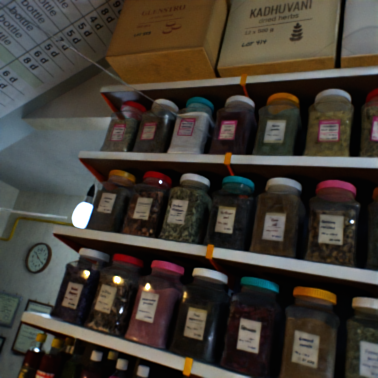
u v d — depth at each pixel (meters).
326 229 0.936
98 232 1.203
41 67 1.848
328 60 1.075
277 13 1.204
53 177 3.044
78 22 1.712
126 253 1.339
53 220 3.413
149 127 1.307
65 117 1.961
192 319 0.981
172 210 1.140
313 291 0.898
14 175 3.265
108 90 1.454
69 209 3.390
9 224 3.614
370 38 1.041
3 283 3.350
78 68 1.916
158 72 1.312
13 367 2.965
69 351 1.407
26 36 1.702
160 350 0.976
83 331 1.084
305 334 0.861
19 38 1.701
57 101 2.039
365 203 1.154
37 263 3.270
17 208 3.658
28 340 2.998
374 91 1.050
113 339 1.037
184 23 1.221
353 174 0.997
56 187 3.316
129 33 1.309
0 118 2.064
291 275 0.981
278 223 0.989
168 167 1.254
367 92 1.115
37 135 2.277
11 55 1.758
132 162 1.290
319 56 1.078
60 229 1.271
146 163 1.267
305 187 1.146
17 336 3.054
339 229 0.925
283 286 1.202
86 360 1.373
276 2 1.225
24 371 1.135
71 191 3.326
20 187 3.626
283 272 0.969
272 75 1.175
